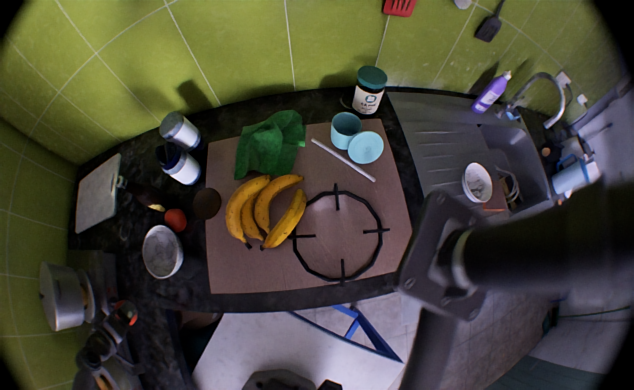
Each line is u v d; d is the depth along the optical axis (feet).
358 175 1.617
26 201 0.710
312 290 1.399
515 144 2.047
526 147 1.829
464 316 0.239
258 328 1.513
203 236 1.523
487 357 2.967
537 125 1.847
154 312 1.329
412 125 1.748
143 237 1.526
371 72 1.420
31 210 0.806
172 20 0.826
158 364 1.167
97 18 0.425
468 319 0.236
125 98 1.295
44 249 0.982
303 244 1.483
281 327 1.516
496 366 2.782
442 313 0.247
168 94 1.502
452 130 1.737
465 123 1.768
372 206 1.545
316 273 1.395
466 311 0.241
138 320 1.293
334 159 1.660
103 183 1.678
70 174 1.665
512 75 1.375
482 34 0.959
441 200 0.294
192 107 1.785
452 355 3.184
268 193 1.472
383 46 1.389
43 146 1.001
